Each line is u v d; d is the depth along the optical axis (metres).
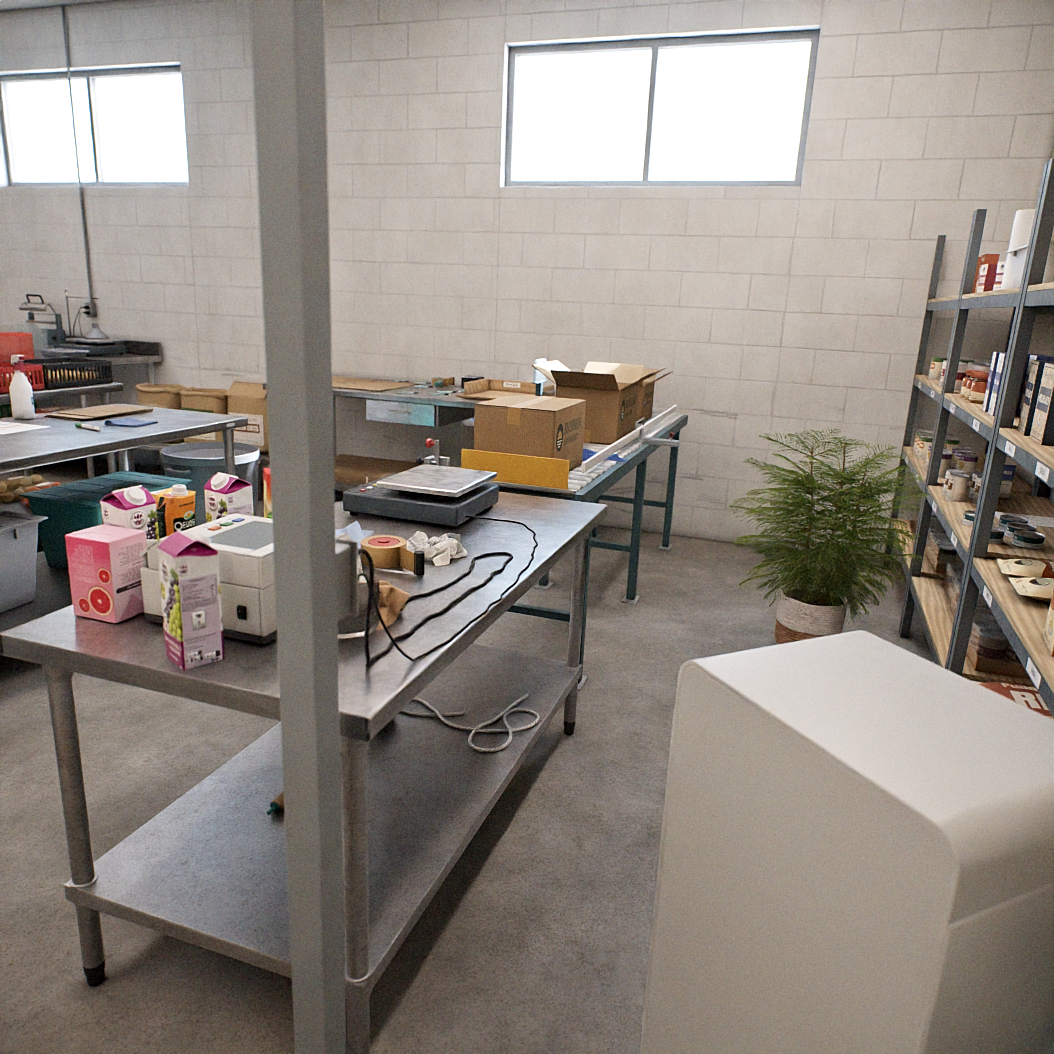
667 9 4.534
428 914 1.931
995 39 4.084
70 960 1.754
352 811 1.335
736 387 4.901
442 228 5.264
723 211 4.689
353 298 5.593
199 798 1.918
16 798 2.291
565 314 5.136
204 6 5.436
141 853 1.724
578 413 3.089
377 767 2.076
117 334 6.330
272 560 1.434
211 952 1.792
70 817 1.577
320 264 0.990
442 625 1.582
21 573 2.965
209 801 1.908
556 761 2.599
